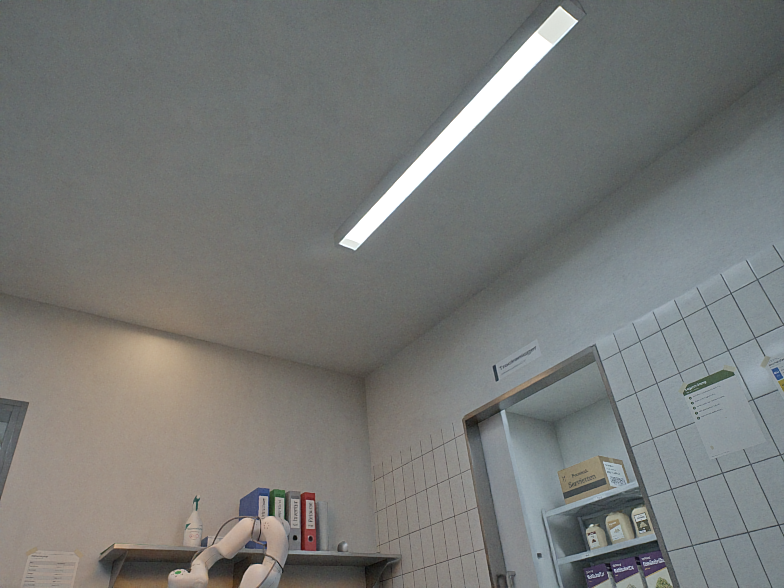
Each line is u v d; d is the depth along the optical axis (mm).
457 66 2153
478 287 3401
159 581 2762
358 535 3541
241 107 2213
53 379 2950
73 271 2930
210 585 2888
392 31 2013
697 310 2299
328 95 2205
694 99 2388
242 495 3231
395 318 3603
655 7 2031
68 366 3028
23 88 2061
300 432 3678
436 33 2035
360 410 4073
